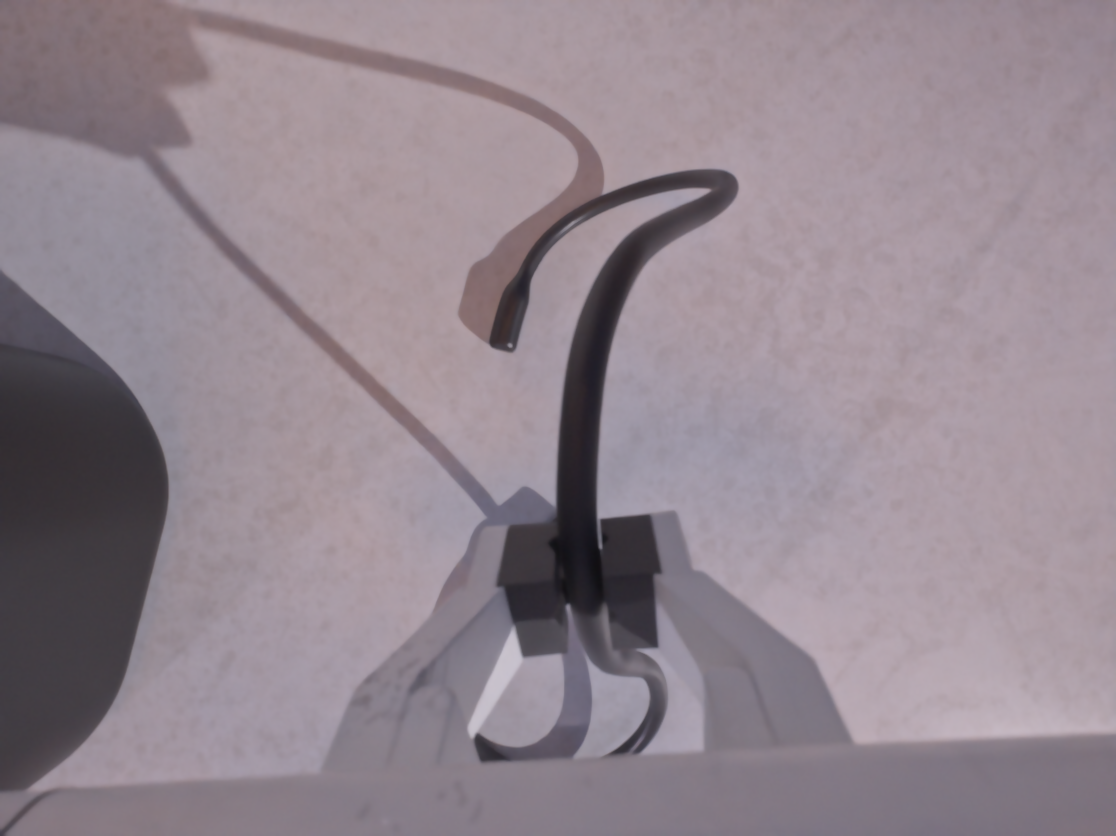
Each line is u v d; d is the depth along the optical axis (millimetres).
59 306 233
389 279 235
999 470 234
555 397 233
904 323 237
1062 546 233
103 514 188
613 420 233
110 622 203
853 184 239
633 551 81
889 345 236
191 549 229
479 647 74
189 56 238
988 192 239
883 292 237
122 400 215
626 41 241
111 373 232
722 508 232
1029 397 236
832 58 241
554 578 79
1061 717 230
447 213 236
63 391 189
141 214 235
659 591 75
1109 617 232
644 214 237
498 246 236
